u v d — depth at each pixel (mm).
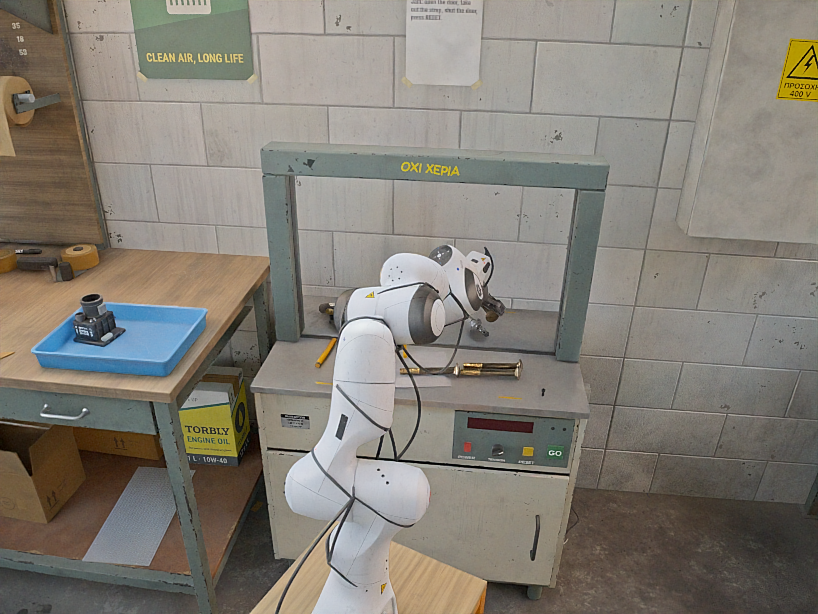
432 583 1336
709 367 2135
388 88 1840
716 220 1763
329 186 1998
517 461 1689
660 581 2048
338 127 1908
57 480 2013
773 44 1542
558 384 1690
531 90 1800
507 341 1889
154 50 1858
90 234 2118
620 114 1798
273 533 1936
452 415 1654
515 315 2037
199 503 2079
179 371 1500
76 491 2110
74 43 1878
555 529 1775
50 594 1956
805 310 2001
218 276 1982
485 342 1882
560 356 1783
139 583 1814
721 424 2233
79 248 2019
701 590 2015
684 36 1688
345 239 2073
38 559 1851
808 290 1969
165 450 1551
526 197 1942
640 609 1953
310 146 1631
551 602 1977
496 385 1682
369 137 1912
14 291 1867
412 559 1392
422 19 1740
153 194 2080
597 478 2404
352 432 1070
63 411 1534
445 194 1967
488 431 1655
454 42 1758
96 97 1948
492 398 1630
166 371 1470
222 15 1793
